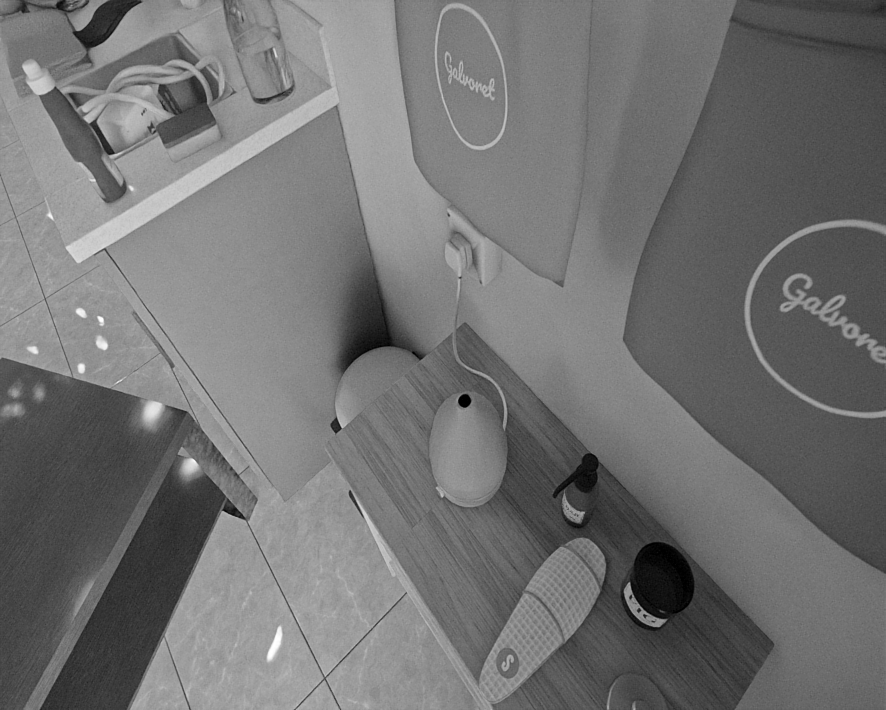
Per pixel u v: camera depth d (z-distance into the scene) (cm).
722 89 31.4
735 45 29.7
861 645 53.9
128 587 125.7
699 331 40.9
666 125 43.1
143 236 83.5
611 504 77.2
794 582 57.6
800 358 34.7
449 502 79.7
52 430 116.9
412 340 131.1
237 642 132.5
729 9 35.0
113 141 91.7
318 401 137.3
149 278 87.9
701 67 38.4
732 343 38.4
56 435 116.1
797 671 65.2
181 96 117.1
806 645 61.2
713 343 40.1
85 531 103.4
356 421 88.6
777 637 65.2
